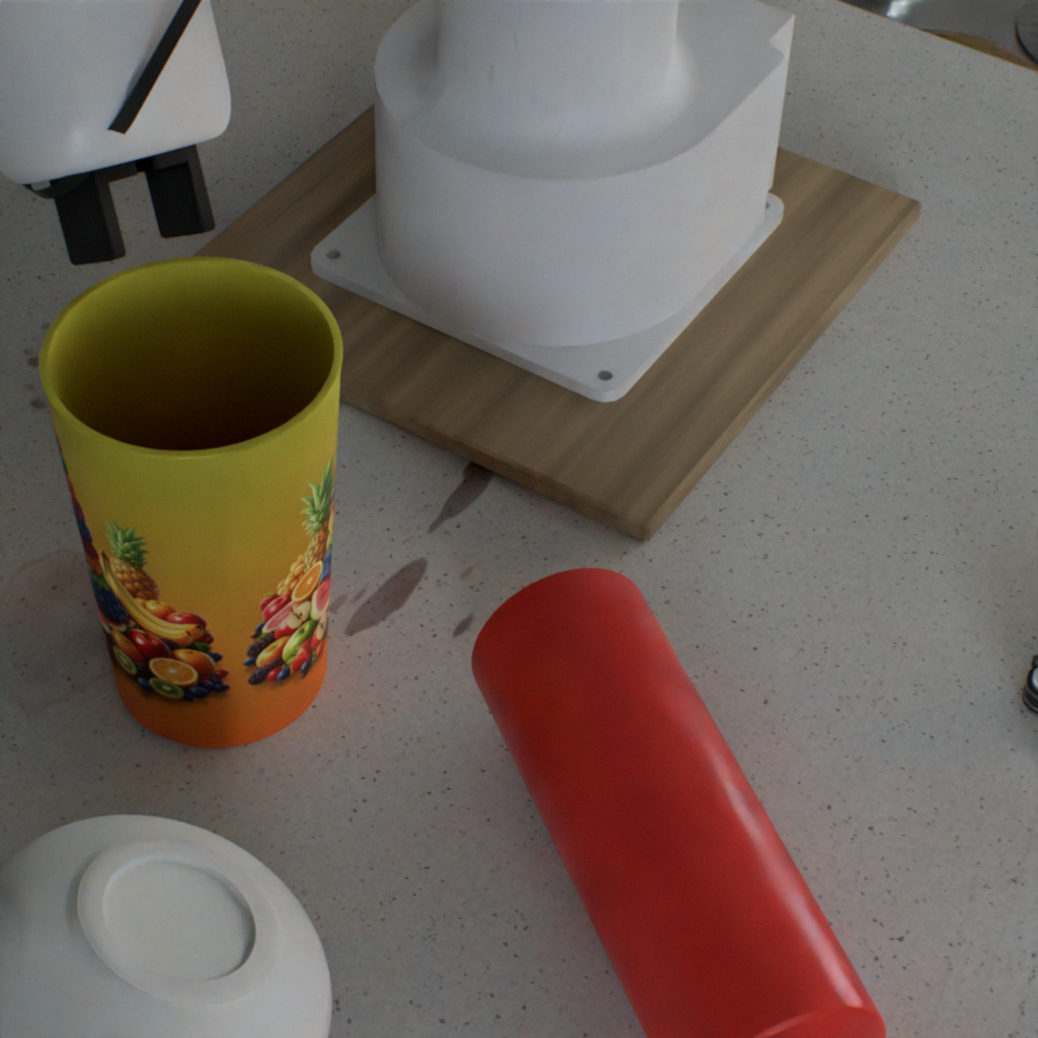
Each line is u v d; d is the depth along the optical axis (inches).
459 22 29.02
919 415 30.91
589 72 28.81
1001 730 27.04
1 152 23.39
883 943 24.86
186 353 25.73
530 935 24.80
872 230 33.13
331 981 24.31
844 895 25.29
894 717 27.13
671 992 22.33
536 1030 23.96
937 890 25.38
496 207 29.33
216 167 34.36
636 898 22.97
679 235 30.37
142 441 26.23
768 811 26.08
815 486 29.87
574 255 29.74
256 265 24.91
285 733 26.68
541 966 24.52
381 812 25.91
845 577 28.73
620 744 23.95
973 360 31.74
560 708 24.52
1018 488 29.96
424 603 28.20
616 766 23.81
